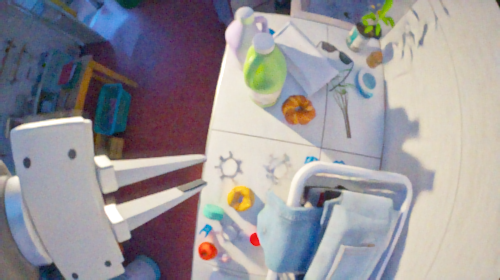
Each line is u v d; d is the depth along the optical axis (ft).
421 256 0.689
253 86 1.296
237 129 1.955
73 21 3.852
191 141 5.238
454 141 0.636
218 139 1.977
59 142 0.198
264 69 1.180
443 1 0.389
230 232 1.914
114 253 0.296
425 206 0.857
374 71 1.761
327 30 1.864
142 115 5.527
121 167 0.344
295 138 1.870
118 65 5.855
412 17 0.938
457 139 0.603
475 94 0.377
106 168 0.291
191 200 5.165
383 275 1.039
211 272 1.920
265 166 1.875
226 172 1.950
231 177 1.940
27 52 2.895
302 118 1.756
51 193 0.184
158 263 5.252
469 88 0.433
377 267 1.083
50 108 4.759
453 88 0.617
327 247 1.014
